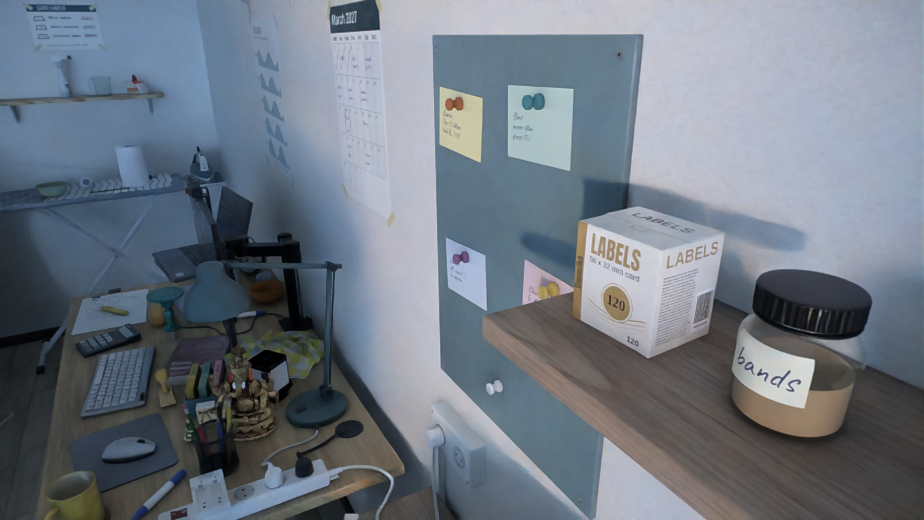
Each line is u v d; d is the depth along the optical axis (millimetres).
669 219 454
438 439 1060
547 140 670
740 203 481
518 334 458
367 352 1525
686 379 397
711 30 475
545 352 432
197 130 3385
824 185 419
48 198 2820
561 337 453
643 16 533
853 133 395
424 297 1115
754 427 349
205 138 3419
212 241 1325
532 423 822
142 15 3080
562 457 770
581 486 744
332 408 1435
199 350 1685
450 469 1163
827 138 411
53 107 3017
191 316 1153
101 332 1850
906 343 391
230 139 2997
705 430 346
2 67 2866
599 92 584
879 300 401
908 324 388
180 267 1973
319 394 1488
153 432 1376
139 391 1519
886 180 383
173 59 3213
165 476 1244
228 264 1190
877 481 306
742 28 451
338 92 1332
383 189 1196
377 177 1213
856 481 306
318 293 1894
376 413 1558
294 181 1896
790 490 300
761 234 470
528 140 702
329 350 1435
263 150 2265
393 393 1396
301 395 1490
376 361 1469
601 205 612
